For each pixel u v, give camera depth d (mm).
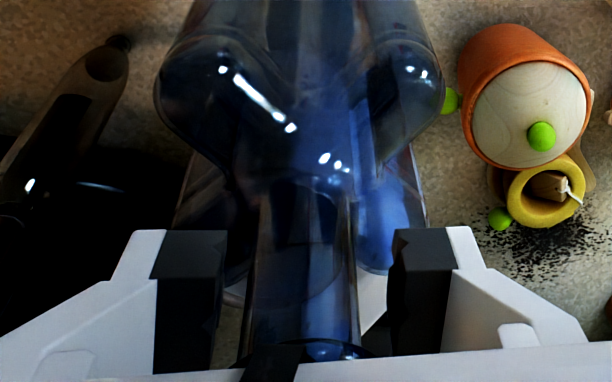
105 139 383
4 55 351
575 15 441
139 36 367
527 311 111
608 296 548
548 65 368
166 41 372
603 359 92
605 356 93
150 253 111
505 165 384
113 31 362
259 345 83
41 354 86
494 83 362
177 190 385
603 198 507
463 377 84
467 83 374
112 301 98
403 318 122
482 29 425
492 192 462
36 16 349
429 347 124
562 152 389
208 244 117
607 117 445
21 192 235
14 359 85
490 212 448
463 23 420
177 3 366
